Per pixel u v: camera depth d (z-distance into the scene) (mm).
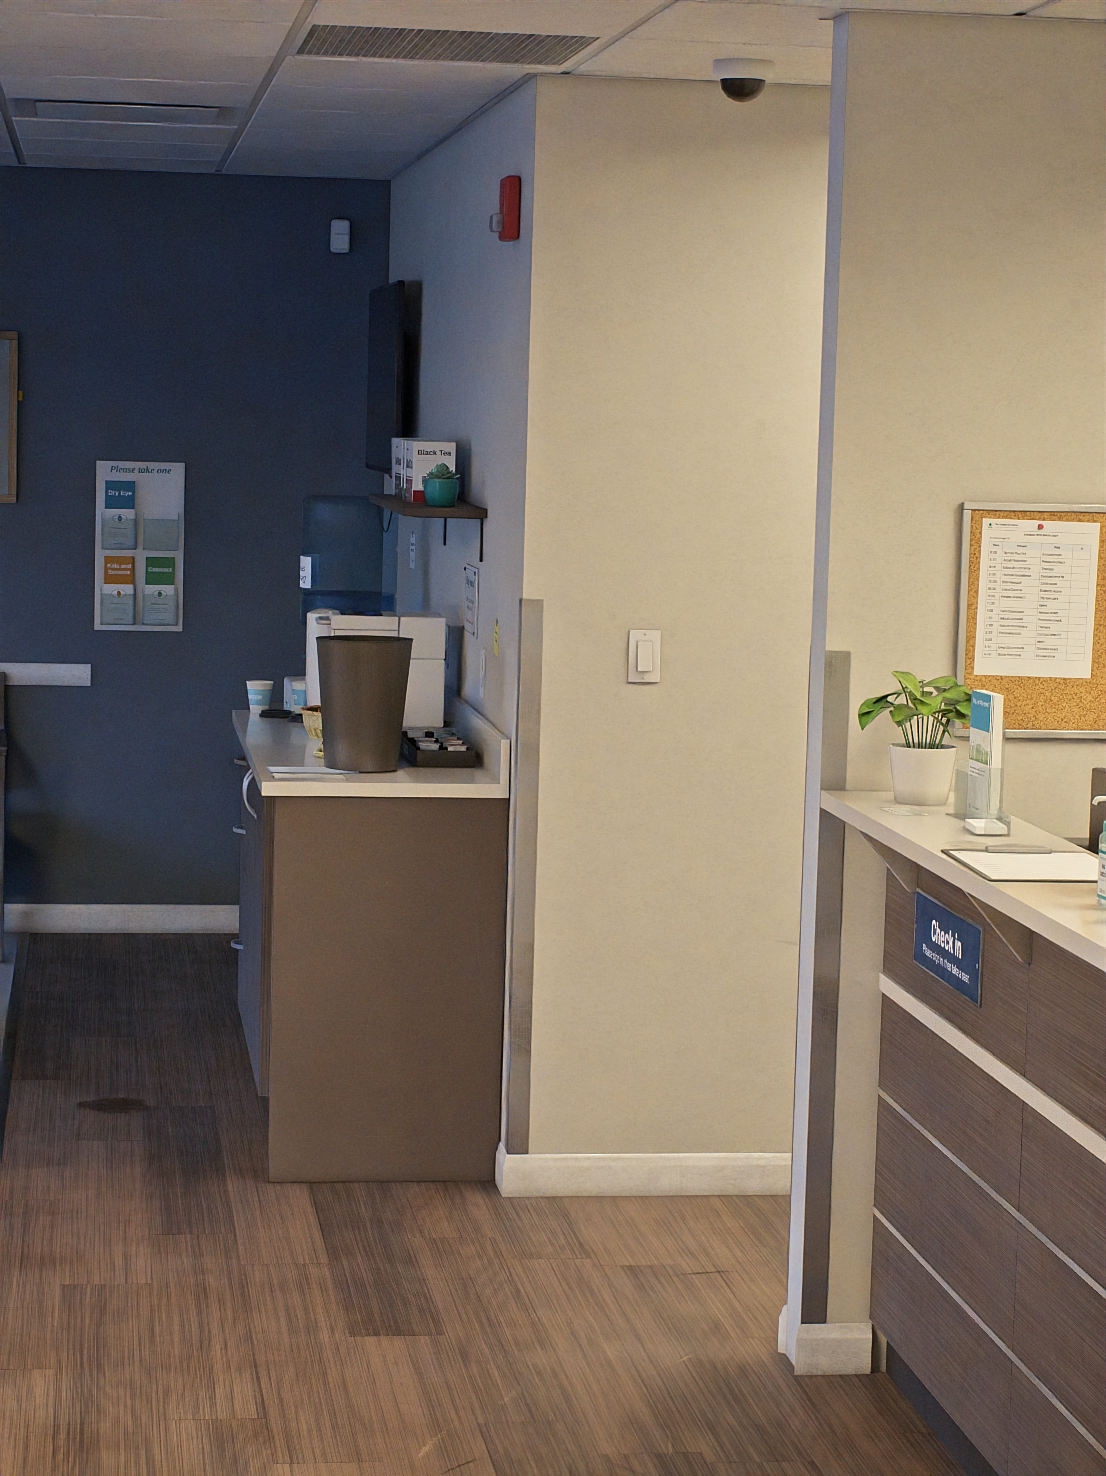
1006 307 5685
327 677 7225
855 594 5702
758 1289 6388
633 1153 7119
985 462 5710
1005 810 5783
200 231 10185
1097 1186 4534
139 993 9341
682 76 6811
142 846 10367
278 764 7374
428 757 7394
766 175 6928
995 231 5668
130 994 9322
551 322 6897
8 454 10152
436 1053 7163
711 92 6893
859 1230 5829
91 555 10245
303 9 5858
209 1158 7353
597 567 6967
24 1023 8854
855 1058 5793
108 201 10135
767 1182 7157
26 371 10155
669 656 7011
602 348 6918
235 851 10411
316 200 10226
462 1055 7171
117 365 10193
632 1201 7065
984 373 5692
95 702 10296
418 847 7107
